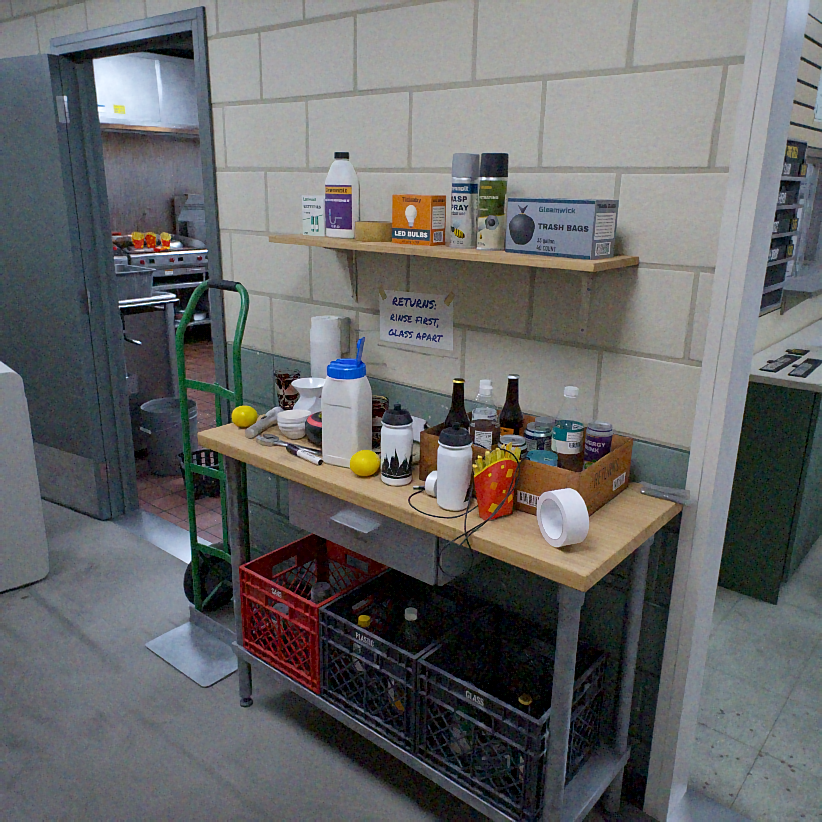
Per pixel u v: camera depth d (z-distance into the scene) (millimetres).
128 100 5906
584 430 1751
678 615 1756
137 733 2191
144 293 4157
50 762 2080
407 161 1992
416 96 1929
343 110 2097
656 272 1625
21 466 2839
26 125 3103
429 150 1939
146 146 7266
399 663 1779
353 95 2064
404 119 1968
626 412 1741
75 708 2291
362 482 1719
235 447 1940
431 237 1820
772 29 1377
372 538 1687
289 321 2444
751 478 2873
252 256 2492
